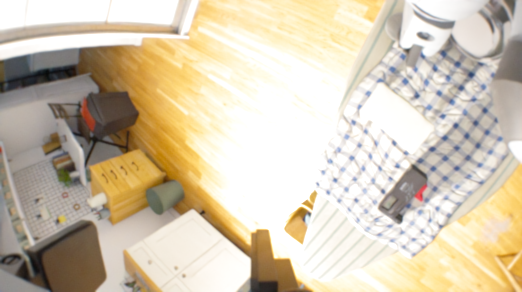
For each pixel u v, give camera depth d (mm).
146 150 2387
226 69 1605
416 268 1320
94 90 2481
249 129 1653
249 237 1971
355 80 423
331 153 486
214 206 2073
